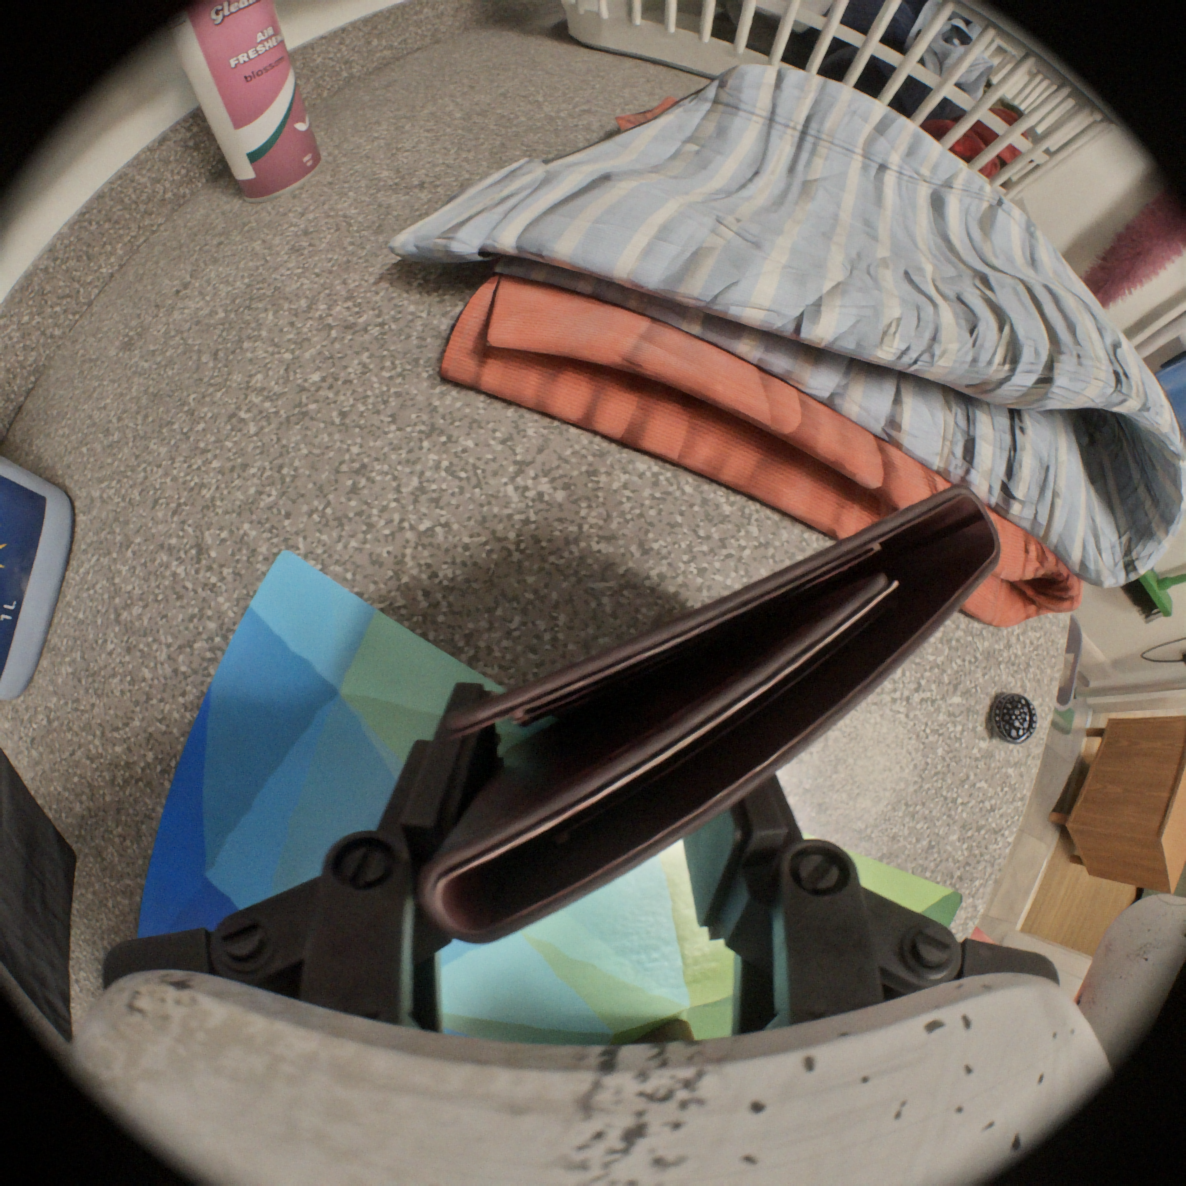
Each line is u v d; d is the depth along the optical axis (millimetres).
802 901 51
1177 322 266
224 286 174
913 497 134
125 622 141
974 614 165
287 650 146
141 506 151
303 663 146
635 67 246
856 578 88
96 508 148
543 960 134
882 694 162
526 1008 129
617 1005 132
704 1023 132
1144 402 77
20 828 111
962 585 52
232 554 151
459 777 71
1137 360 86
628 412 159
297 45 160
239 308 172
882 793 155
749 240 135
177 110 130
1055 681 172
